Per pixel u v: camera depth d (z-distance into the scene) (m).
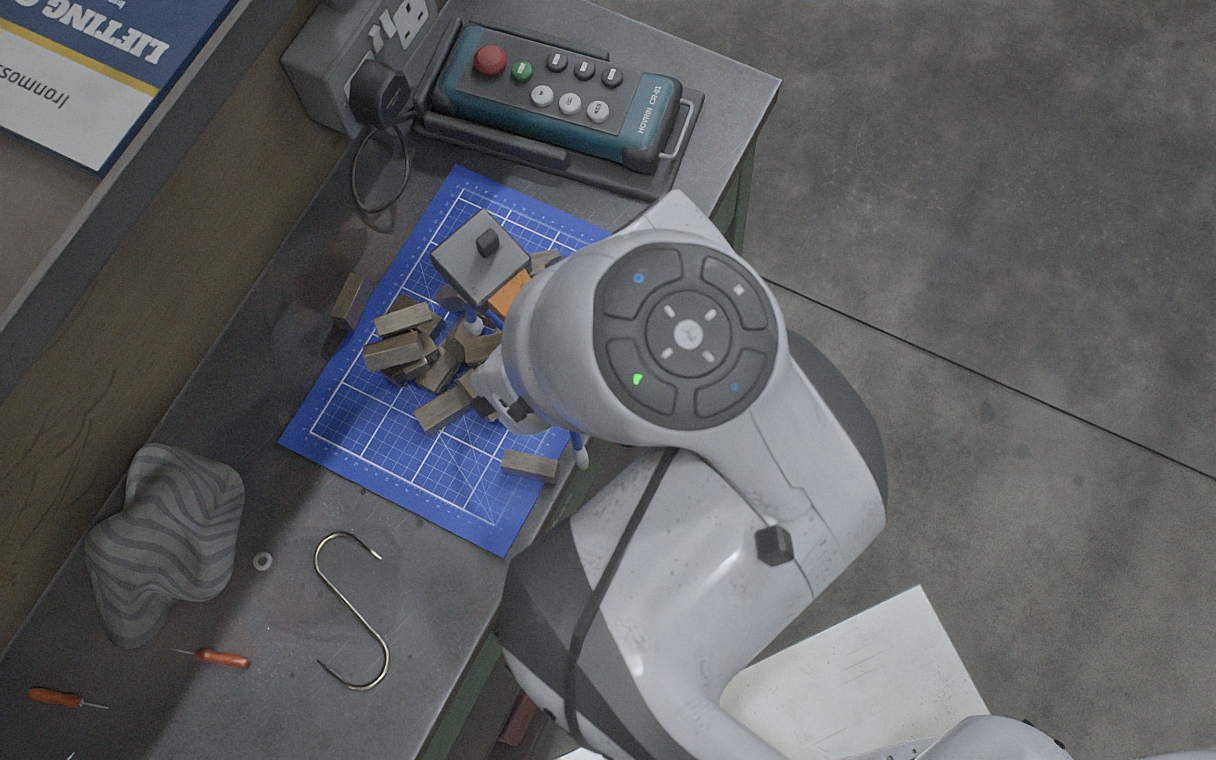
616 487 0.464
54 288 0.528
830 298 1.940
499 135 1.003
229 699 0.870
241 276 0.970
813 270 1.960
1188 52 2.100
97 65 0.558
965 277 1.948
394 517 0.918
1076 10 2.139
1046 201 1.997
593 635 0.423
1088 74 2.088
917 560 1.778
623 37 1.078
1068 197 1.999
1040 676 1.712
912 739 0.980
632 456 1.338
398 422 0.942
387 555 0.907
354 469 0.929
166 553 0.872
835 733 0.983
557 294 0.432
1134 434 1.842
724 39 2.135
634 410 0.395
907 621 1.015
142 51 0.560
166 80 0.554
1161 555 1.772
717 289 0.407
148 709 0.869
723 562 0.434
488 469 0.926
